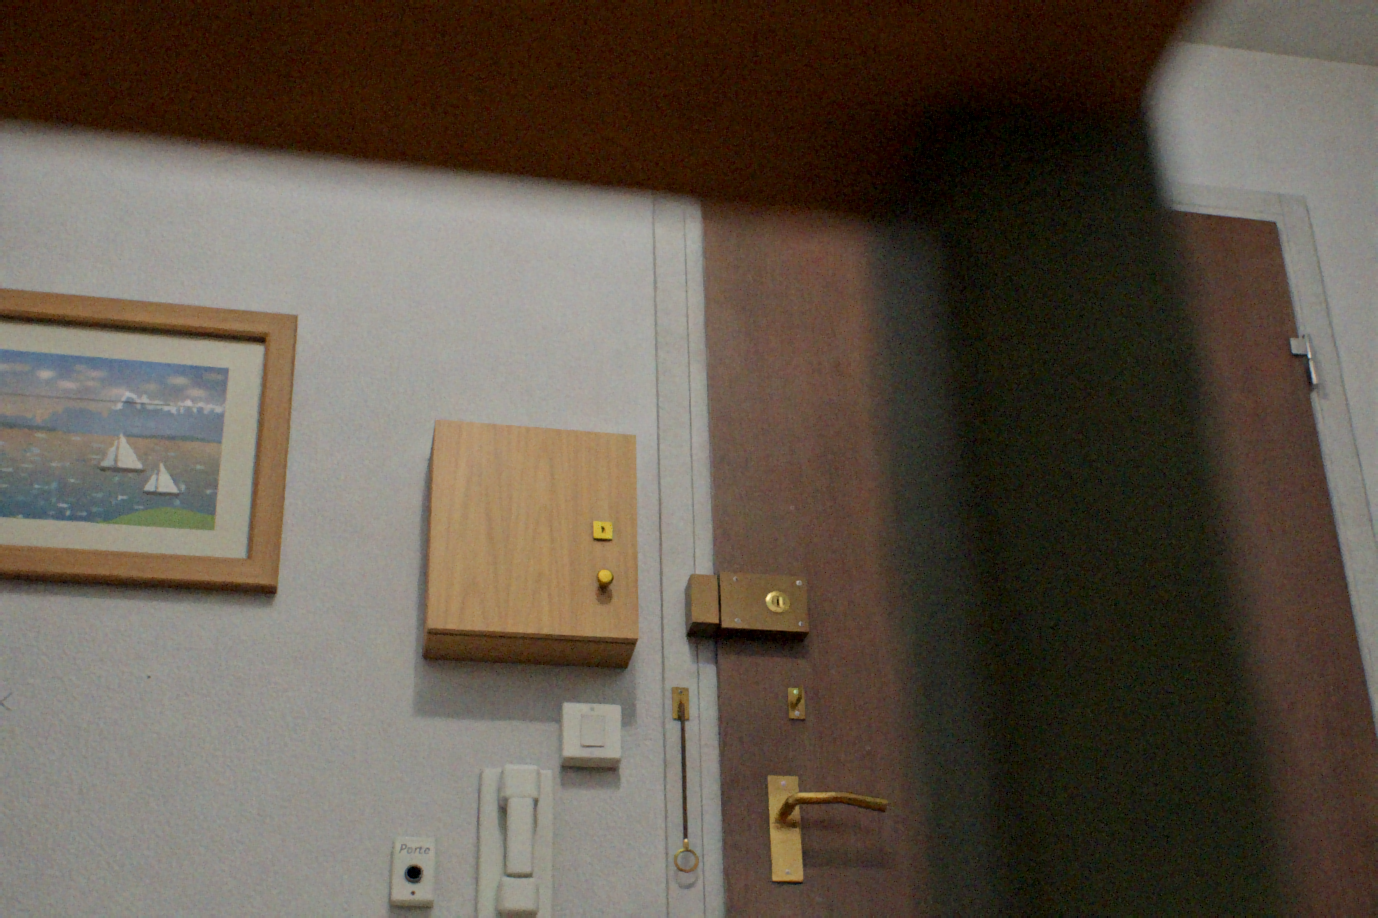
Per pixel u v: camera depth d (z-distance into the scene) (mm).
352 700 2474
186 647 2454
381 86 331
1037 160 340
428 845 2393
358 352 2701
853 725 2596
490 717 2508
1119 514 311
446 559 2492
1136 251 337
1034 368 320
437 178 352
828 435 2792
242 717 2431
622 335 2818
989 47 330
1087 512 310
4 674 2385
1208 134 3278
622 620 2513
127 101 331
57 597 2443
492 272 2812
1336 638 2846
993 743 289
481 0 314
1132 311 330
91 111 332
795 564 2684
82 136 338
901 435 344
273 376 2618
